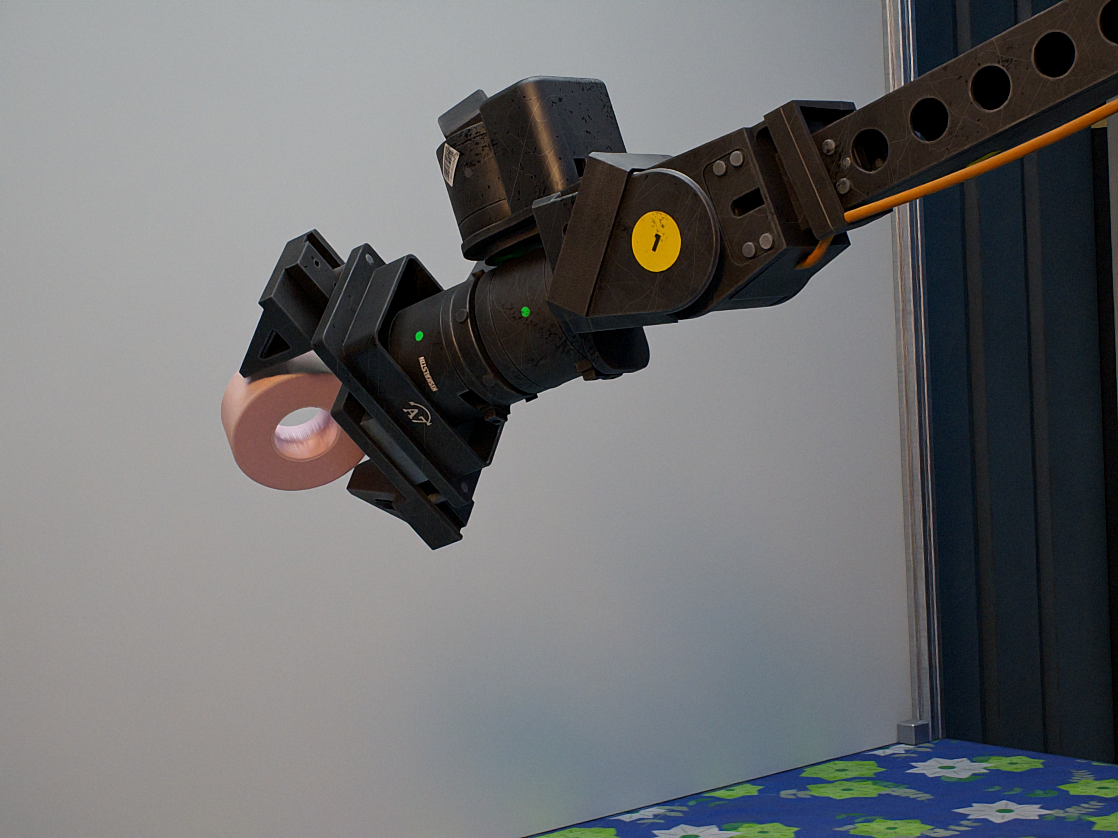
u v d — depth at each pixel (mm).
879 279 1888
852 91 1865
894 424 1902
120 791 1439
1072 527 2306
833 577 1856
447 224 1600
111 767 1435
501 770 1636
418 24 1582
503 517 1635
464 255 980
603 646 1698
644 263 893
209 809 1481
